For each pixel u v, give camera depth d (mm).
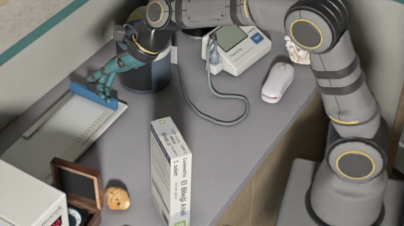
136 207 1546
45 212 1243
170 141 1406
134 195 1570
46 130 1697
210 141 1700
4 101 1689
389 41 1937
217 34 1901
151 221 1518
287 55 1953
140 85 1800
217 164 1645
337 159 1327
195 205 1553
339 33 1219
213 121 1744
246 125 1744
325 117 2093
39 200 1261
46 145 1660
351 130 1298
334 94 1279
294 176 1517
